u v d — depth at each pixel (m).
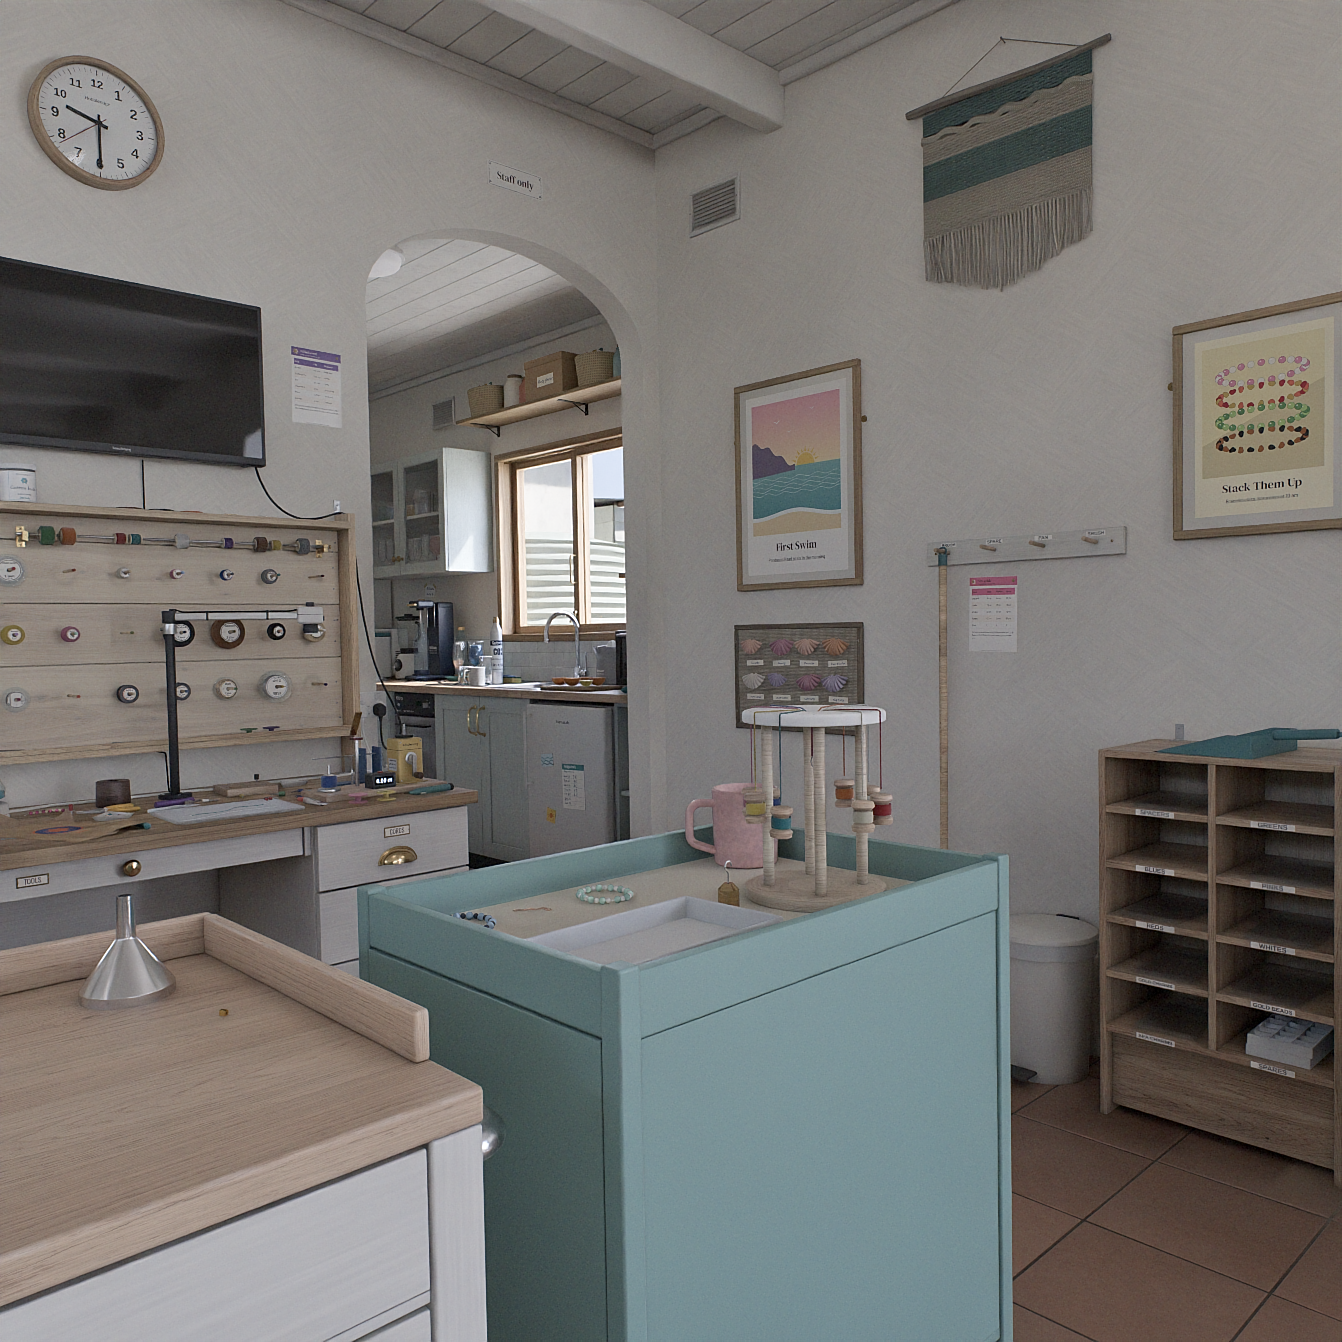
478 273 4.686
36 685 2.607
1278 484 2.519
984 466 3.075
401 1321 0.652
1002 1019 1.153
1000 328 3.024
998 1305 1.162
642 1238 0.801
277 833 2.428
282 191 3.031
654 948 0.973
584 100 3.697
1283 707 2.541
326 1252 0.616
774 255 3.601
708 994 0.848
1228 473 2.596
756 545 3.686
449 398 6.319
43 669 2.616
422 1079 0.696
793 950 0.918
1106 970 2.543
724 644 3.830
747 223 3.681
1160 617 2.737
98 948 0.925
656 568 4.023
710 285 3.815
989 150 3.008
